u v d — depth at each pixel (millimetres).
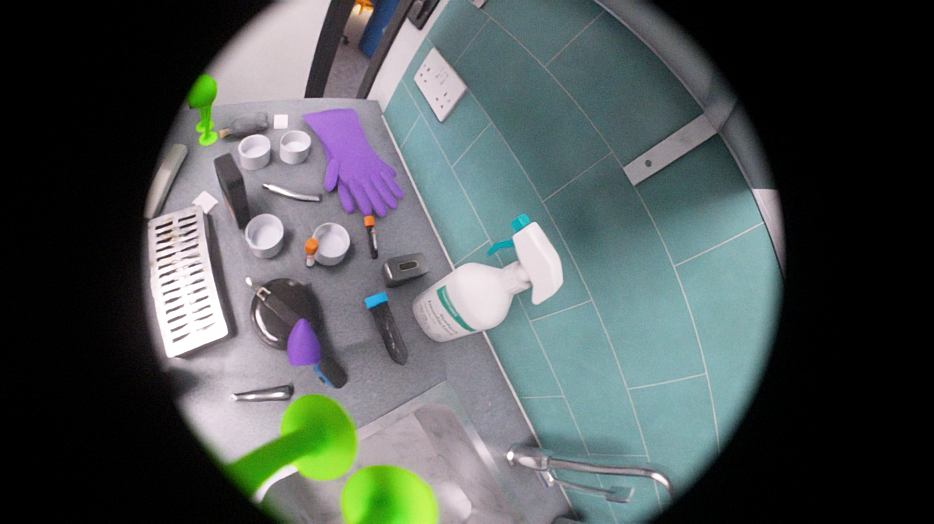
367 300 379
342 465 78
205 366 221
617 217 275
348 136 482
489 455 395
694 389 226
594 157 275
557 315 372
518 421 460
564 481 342
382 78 565
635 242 265
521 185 364
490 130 375
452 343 457
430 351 428
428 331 423
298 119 445
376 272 430
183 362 202
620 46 200
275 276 330
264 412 247
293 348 260
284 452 51
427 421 487
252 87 936
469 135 408
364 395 338
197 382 206
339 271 394
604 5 186
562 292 357
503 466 399
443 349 442
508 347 465
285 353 299
